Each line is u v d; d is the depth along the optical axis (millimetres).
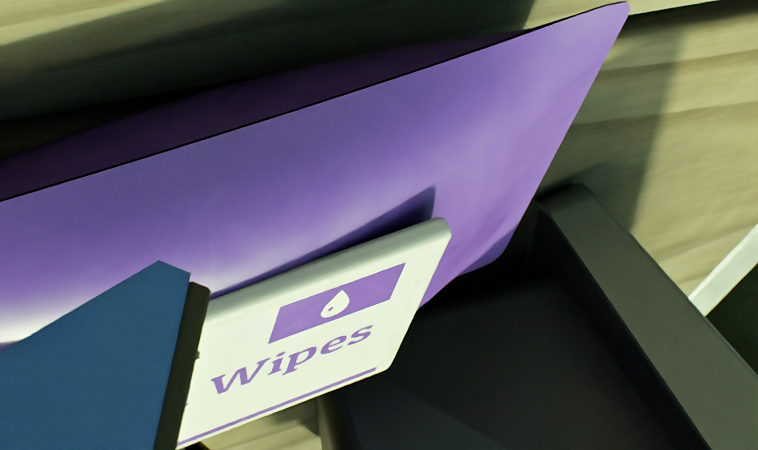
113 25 296
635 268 436
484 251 394
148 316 130
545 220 449
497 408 448
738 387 423
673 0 389
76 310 127
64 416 118
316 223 307
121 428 119
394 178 313
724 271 579
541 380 451
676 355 427
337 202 308
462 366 453
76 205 288
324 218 308
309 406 503
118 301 130
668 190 491
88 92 309
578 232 440
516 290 461
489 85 319
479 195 338
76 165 291
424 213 325
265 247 304
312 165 304
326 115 305
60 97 307
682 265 555
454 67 315
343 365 350
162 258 295
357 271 314
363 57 321
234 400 338
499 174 339
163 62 313
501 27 362
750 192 526
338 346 340
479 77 317
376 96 309
